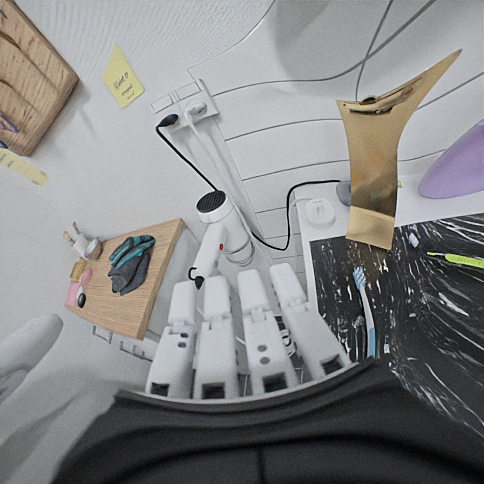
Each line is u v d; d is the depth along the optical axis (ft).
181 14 0.601
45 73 0.785
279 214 1.617
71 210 1.839
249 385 2.883
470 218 0.652
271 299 2.863
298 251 1.947
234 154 1.259
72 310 1.543
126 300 1.298
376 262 0.782
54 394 1.555
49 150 1.158
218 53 0.659
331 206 1.051
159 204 1.687
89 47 0.712
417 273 0.595
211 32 0.614
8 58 0.792
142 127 1.121
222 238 1.223
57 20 0.697
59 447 1.621
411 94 0.375
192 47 0.651
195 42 0.638
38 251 1.573
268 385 0.172
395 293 0.631
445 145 0.833
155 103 0.908
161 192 1.581
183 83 0.851
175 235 1.641
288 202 1.467
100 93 0.824
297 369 2.804
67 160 1.232
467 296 0.486
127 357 2.858
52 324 0.214
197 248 1.979
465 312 0.464
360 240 0.879
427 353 0.427
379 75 0.652
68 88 0.812
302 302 0.321
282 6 0.561
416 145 0.836
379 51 0.615
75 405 1.668
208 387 0.182
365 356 0.530
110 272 1.469
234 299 2.679
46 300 1.573
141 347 1.833
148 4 0.608
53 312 1.616
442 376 0.401
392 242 0.795
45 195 1.625
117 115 0.981
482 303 0.471
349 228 0.911
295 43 0.605
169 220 1.831
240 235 1.411
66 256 2.122
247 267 2.281
